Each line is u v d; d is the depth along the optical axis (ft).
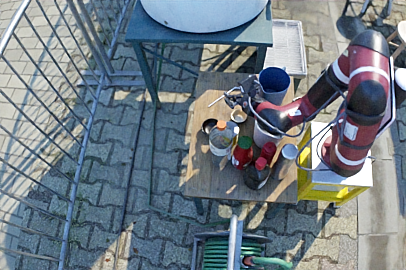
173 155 6.395
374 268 5.127
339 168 3.150
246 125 4.604
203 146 4.499
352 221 5.569
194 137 4.568
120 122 6.807
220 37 4.626
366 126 2.338
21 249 5.647
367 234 5.442
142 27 4.819
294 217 5.701
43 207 6.044
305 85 6.949
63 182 6.262
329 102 3.130
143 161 6.382
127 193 6.054
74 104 7.071
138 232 5.751
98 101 7.083
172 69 7.336
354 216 5.607
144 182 6.177
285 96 4.782
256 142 4.375
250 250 3.813
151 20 4.876
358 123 2.338
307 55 7.314
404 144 6.166
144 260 5.519
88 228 5.822
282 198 4.104
